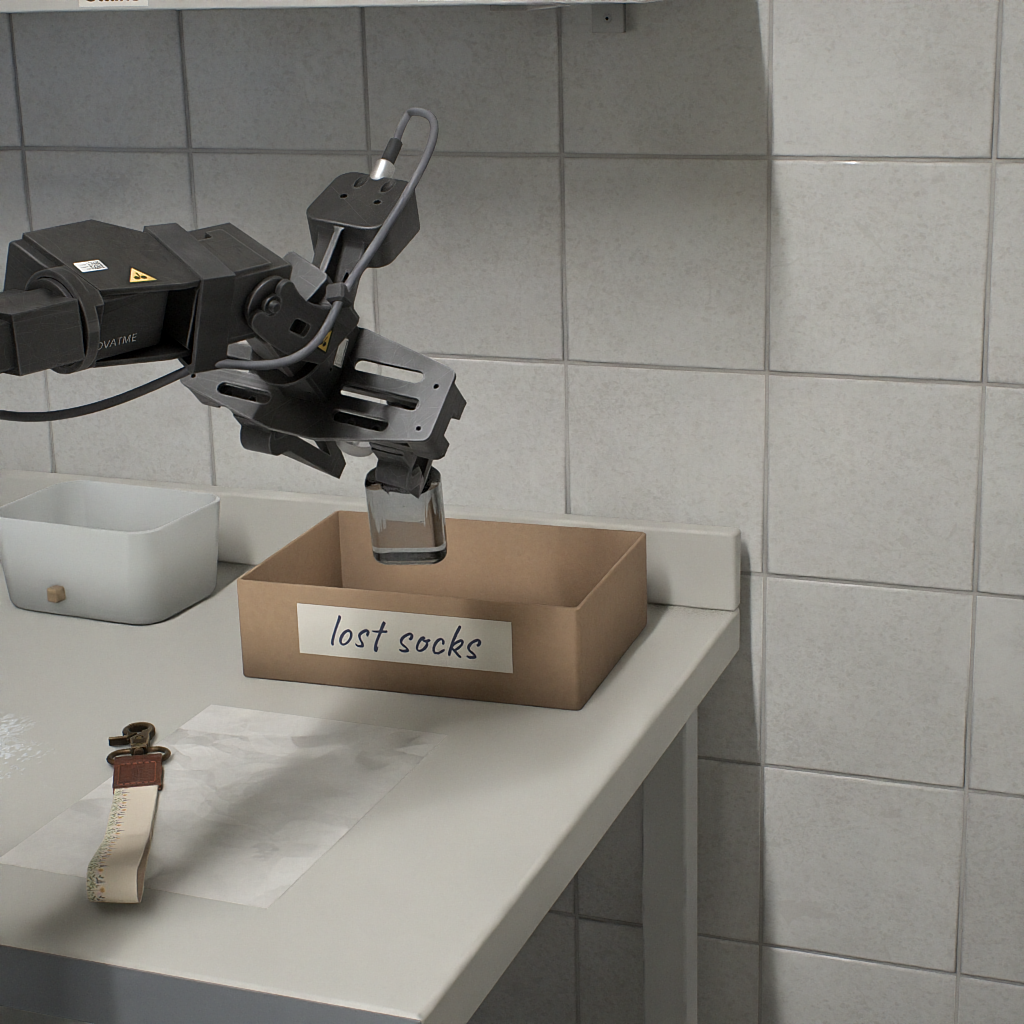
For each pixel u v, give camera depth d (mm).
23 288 857
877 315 1351
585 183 1399
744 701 1469
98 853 1018
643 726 1215
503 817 1093
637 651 1341
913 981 1485
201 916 991
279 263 899
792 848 1489
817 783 1467
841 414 1380
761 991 1537
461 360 1474
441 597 1248
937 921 1464
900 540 1391
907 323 1345
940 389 1350
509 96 1401
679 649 1343
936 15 1281
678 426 1426
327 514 1511
